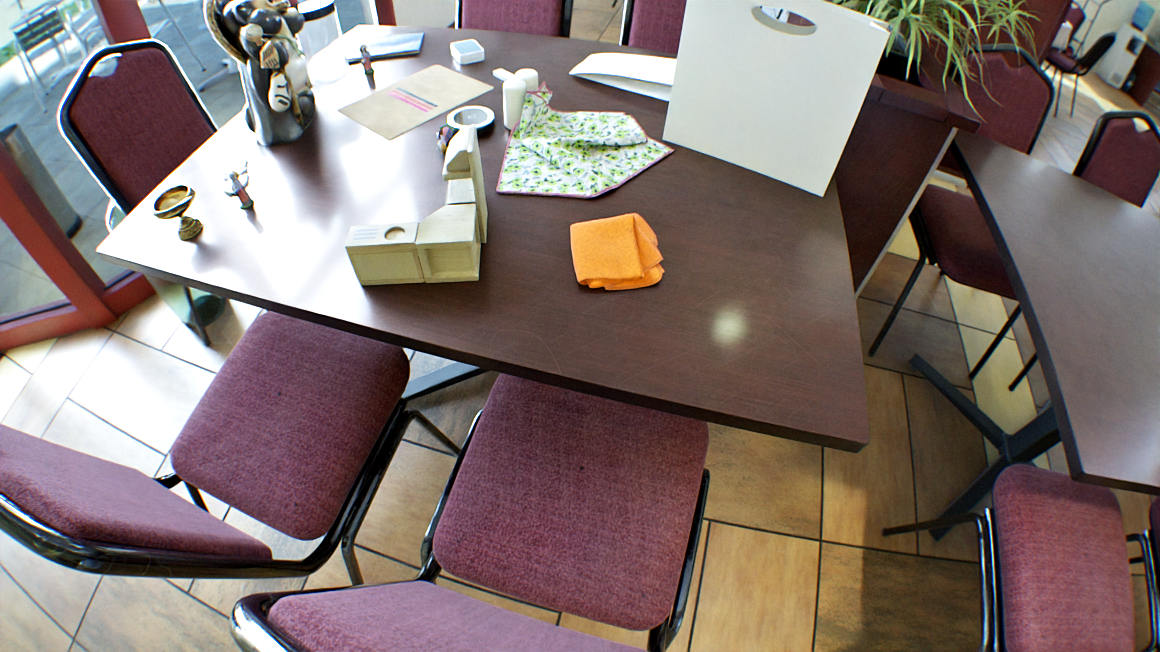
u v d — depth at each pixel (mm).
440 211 620
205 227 705
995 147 1006
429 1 2556
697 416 561
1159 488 464
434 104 927
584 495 756
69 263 1238
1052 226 822
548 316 616
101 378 1339
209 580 1018
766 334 612
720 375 573
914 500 1223
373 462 852
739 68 712
